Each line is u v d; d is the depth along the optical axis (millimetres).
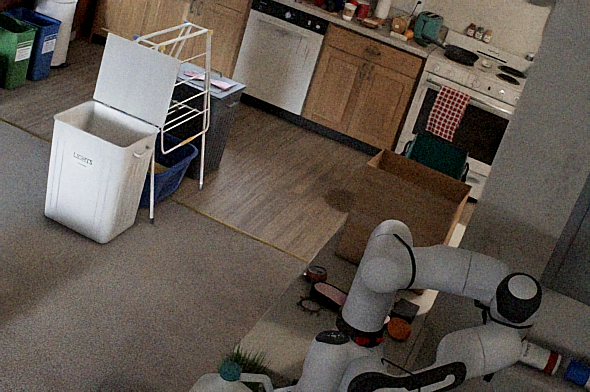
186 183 4710
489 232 2133
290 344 2033
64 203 3865
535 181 2042
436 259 1823
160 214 4298
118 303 3485
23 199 4021
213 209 4518
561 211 2041
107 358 3135
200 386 1650
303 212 4800
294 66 5847
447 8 5904
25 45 5131
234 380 1626
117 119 3997
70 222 3893
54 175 3829
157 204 4386
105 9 6276
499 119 5949
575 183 2004
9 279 3393
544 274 2107
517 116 2008
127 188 3846
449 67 5393
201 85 4607
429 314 2275
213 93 4554
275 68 5906
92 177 3743
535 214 2070
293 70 5860
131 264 3790
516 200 2077
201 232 4252
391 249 1810
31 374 2911
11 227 3759
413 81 5552
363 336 1923
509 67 5747
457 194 2492
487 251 2151
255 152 5399
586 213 2009
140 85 3912
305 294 2267
